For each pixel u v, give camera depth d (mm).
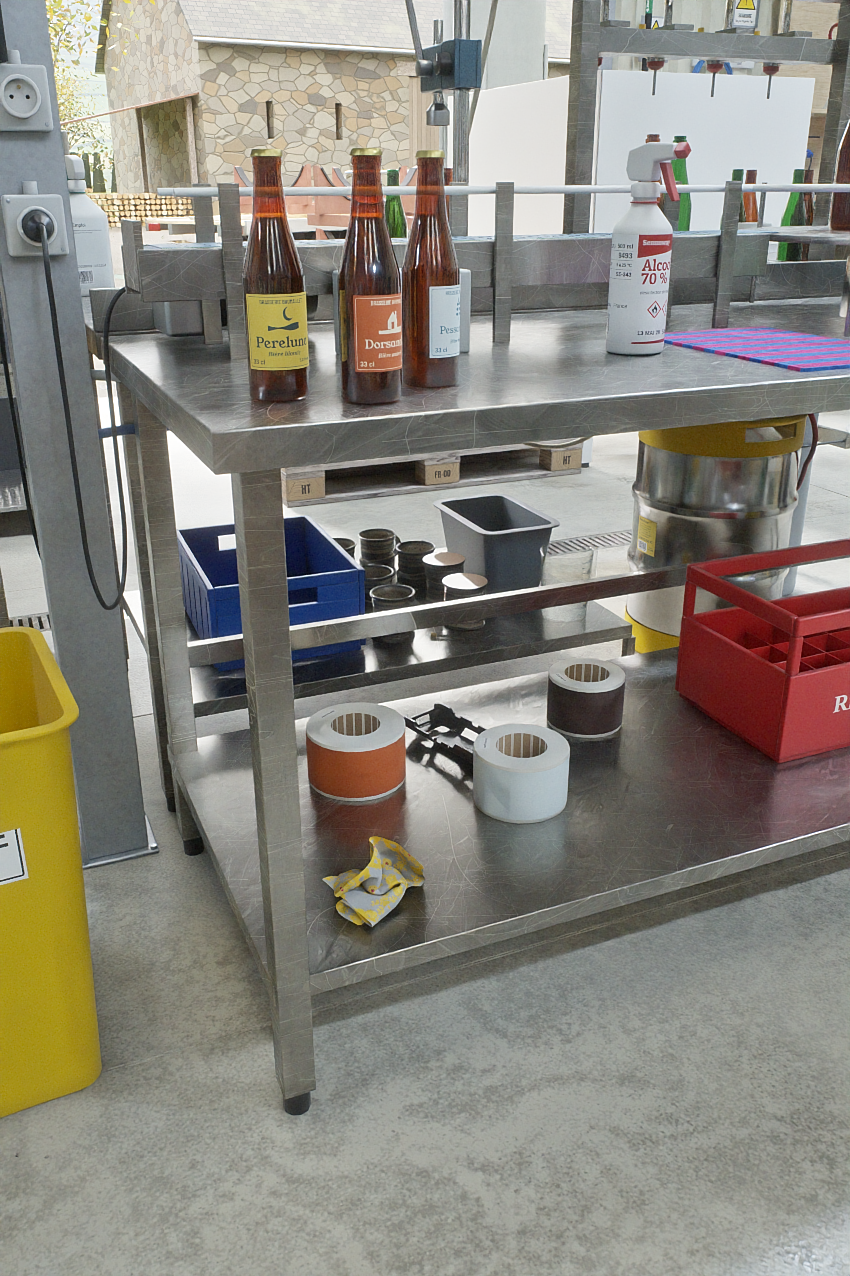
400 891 1355
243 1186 1217
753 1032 1434
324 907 1365
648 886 1419
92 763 1736
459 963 1564
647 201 1279
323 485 3799
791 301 1933
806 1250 1141
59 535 1585
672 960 1568
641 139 3868
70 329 1491
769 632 1946
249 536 1014
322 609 2049
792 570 2920
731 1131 1285
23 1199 1203
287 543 2389
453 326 1108
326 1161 1248
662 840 1500
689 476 2355
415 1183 1220
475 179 4697
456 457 3966
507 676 2476
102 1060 1394
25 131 1378
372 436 995
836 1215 1180
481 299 1789
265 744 1102
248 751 1742
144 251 1246
